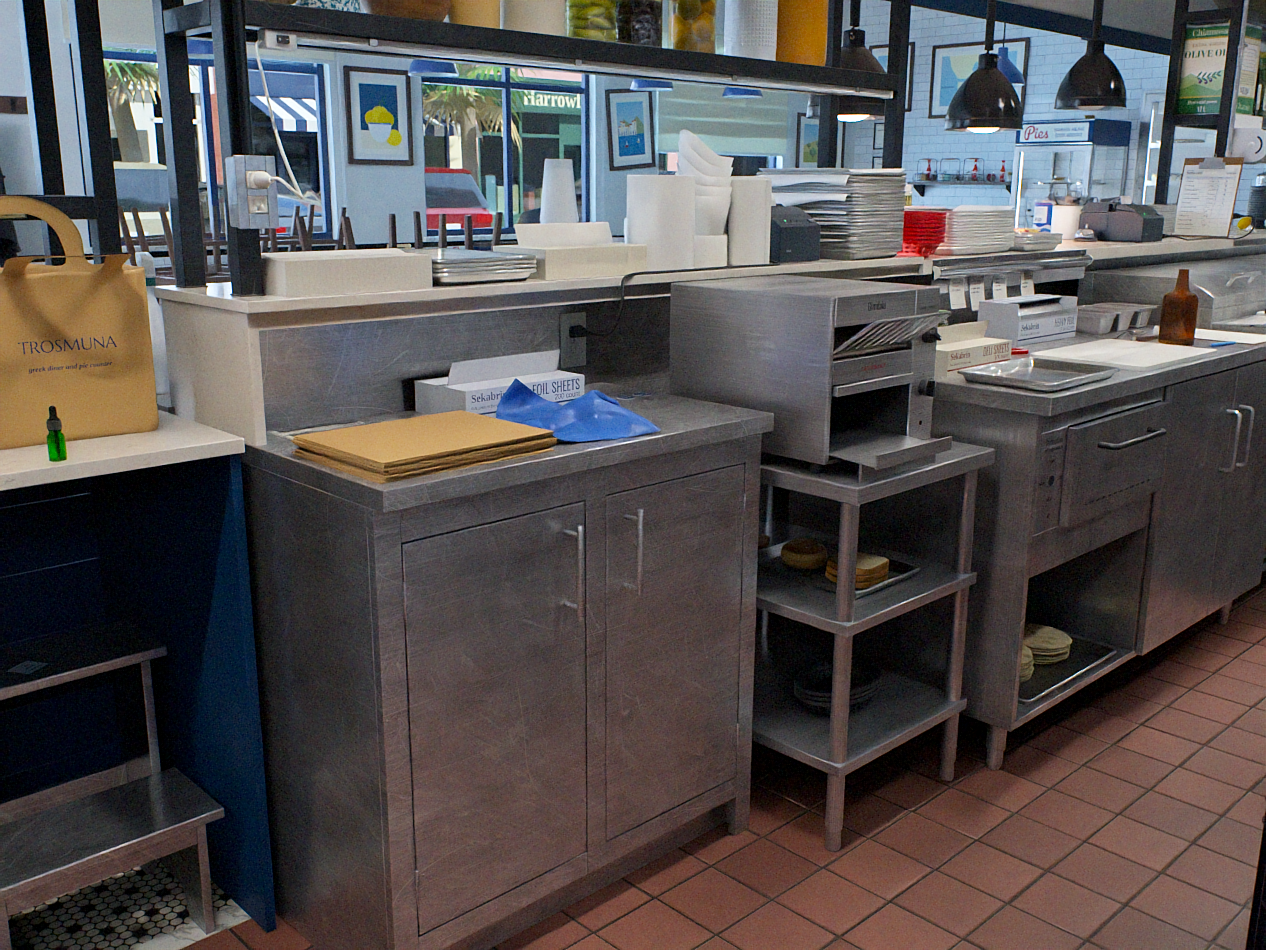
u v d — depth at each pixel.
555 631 2.013
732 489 2.273
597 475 2.016
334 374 2.160
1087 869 2.366
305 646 1.944
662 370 2.753
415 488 1.724
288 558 1.937
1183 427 2.998
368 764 1.853
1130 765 2.792
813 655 2.914
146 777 2.197
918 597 2.448
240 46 1.869
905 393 2.435
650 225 2.548
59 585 2.428
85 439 1.912
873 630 2.901
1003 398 2.535
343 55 7.653
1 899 1.850
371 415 2.230
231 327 1.959
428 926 1.931
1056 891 2.292
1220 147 4.700
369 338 2.198
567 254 2.377
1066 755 2.841
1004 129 4.288
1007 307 3.231
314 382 2.135
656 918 2.199
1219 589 3.398
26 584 2.382
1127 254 4.071
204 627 2.128
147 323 1.938
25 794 2.193
